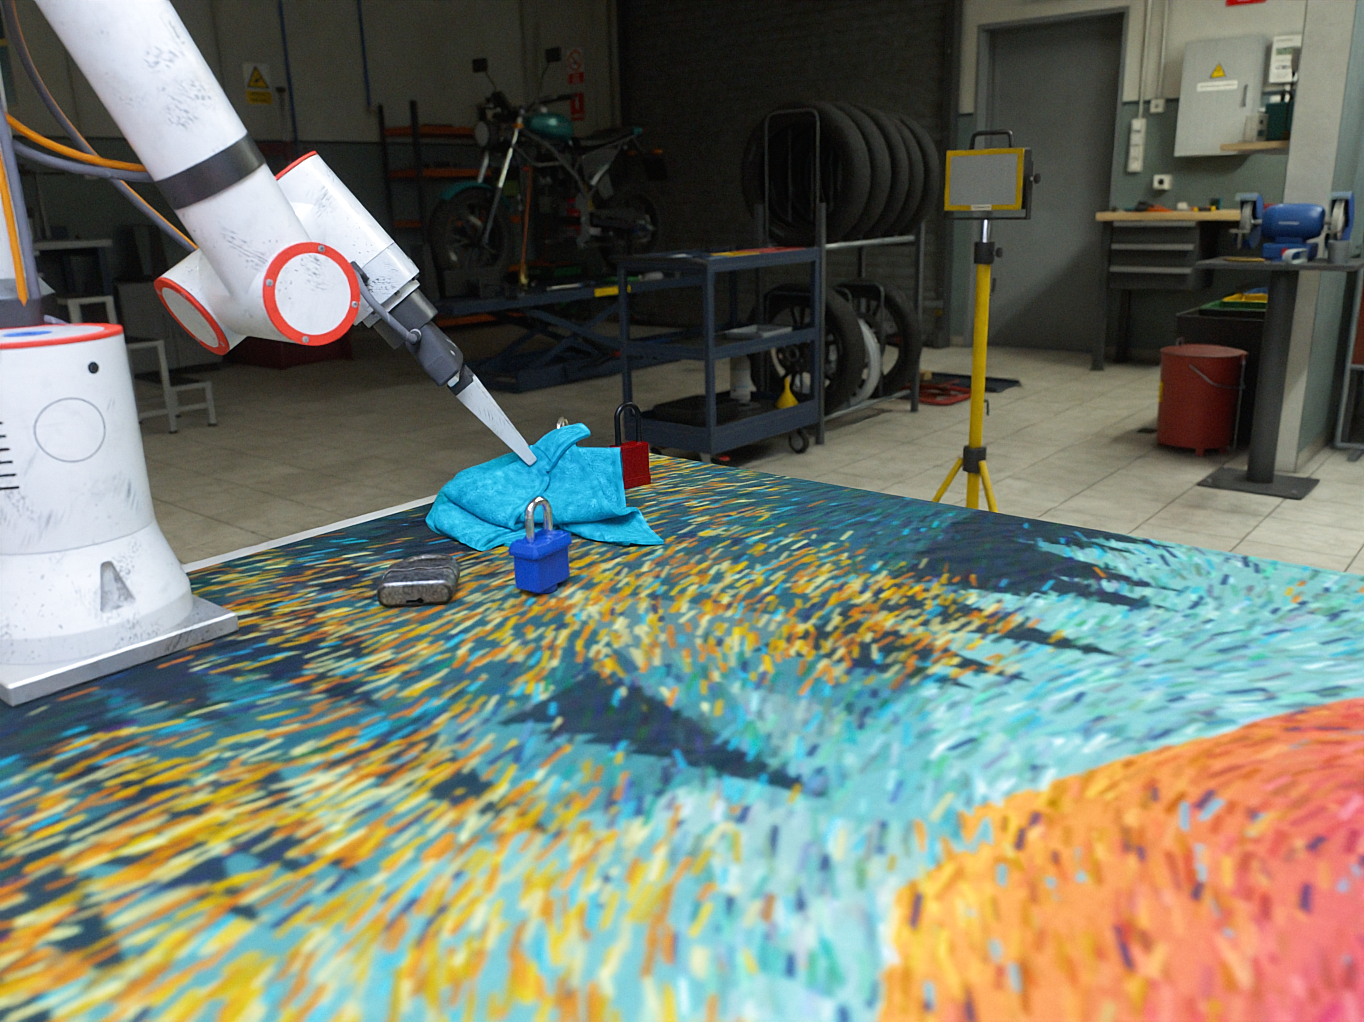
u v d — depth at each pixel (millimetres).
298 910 489
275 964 455
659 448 4273
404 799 577
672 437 4143
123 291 6708
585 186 6625
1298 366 3963
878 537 985
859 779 584
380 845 536
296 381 6770
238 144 782
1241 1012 414
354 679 723
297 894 500
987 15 6770
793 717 654
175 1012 429
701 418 4140
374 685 713
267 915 486
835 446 4678
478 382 1063
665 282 6862
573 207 6495
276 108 7804
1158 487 3921
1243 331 4422
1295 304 3924
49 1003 436
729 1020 417
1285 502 3699
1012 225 7134
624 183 6849
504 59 9281
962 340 7374
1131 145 6366
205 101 760
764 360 4916
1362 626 762
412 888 502
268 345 7283
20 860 532
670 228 8717
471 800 574
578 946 460
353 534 1037
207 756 628
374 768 609
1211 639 748
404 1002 431
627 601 848
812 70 7591
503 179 6031
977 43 6852
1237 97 5846
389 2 8361
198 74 756
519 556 849
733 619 806
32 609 721
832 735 632
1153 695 669
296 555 980
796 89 7706
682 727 646
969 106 6976
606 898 491
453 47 8869
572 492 1026
